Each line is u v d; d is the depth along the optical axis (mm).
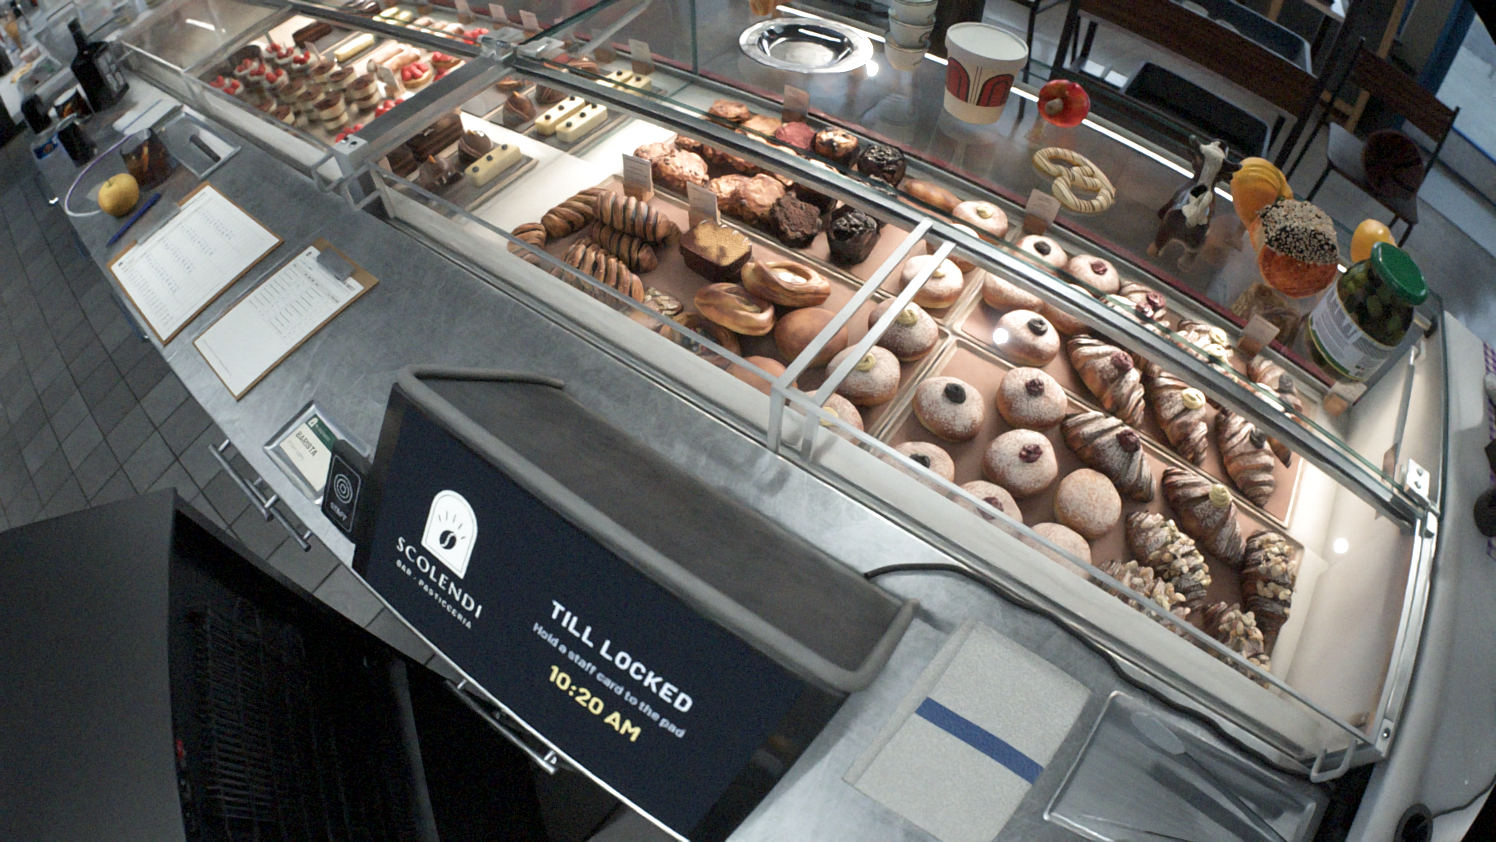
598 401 747
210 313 838
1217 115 2064
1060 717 548
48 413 1734
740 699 446
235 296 852
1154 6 1604
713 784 468
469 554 533
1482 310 1884
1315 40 1592
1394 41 2162
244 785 426
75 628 379
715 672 451
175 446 1659
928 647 604
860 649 475
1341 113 2598
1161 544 765
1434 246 2076
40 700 345
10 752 318
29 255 2195
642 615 469
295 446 719
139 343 1866
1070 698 557
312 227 915
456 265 893
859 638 492
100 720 345
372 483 576
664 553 483
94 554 412
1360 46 1489
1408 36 2130
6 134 2871
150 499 437
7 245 2265
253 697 509
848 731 567
